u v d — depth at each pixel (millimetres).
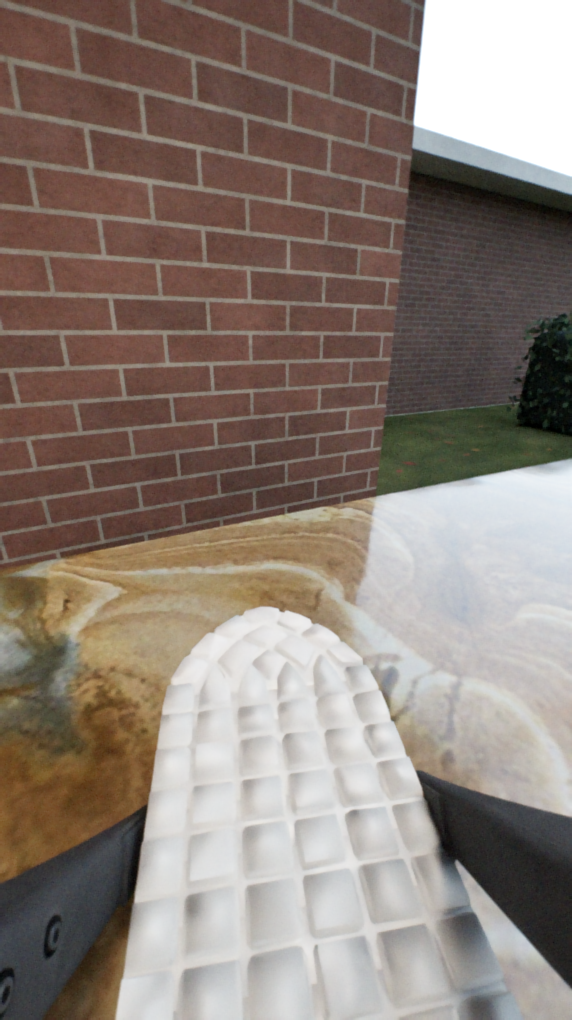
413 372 4948
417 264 4407
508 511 314
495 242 4787
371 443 1263
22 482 854
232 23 727
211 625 189
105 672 163
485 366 5491
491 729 140
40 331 772
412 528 285
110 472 931
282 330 994
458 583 223
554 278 5480
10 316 742
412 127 953
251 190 847
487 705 149
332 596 211
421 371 5000
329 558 247
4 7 595
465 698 152
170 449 976
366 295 1064
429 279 4552
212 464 1042
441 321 4854
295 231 920
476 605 205
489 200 4527
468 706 149
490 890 64
